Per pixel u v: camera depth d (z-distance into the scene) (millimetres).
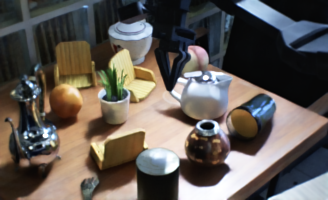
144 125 1225
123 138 1052
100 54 1511
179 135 1192
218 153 1057
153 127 1218
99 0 1513
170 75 947
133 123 1232
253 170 1092
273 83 1843
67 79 1385
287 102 1300
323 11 1675
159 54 939
